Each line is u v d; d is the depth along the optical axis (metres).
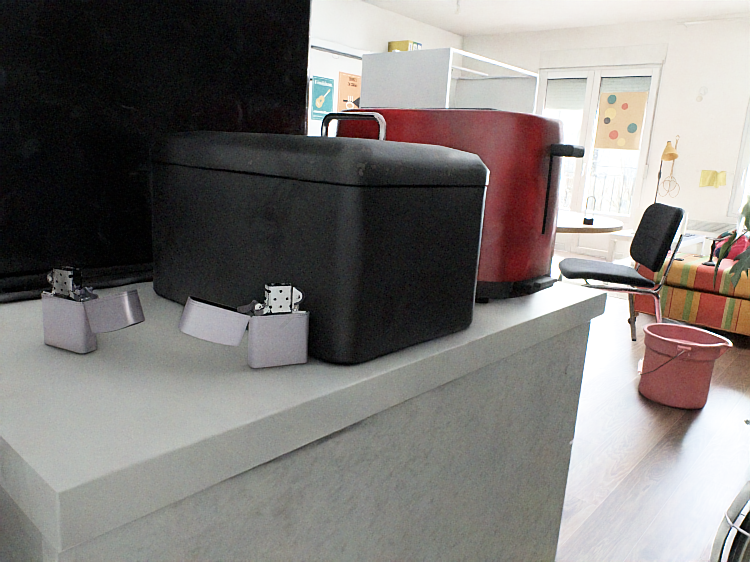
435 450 0.458
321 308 0.383
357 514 0.395
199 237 0.466
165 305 0.500
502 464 0.558
